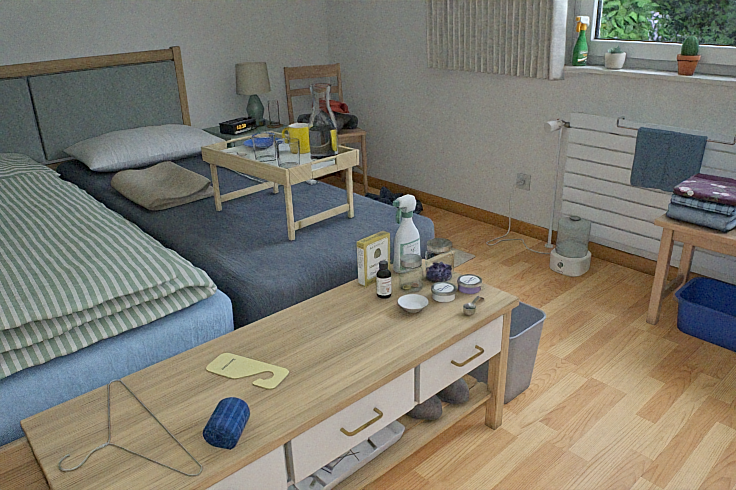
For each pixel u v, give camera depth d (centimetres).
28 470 126.8
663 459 165.6
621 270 278.7
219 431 110.4
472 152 335.0
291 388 128.7
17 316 124.4
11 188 209.7
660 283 225.2
